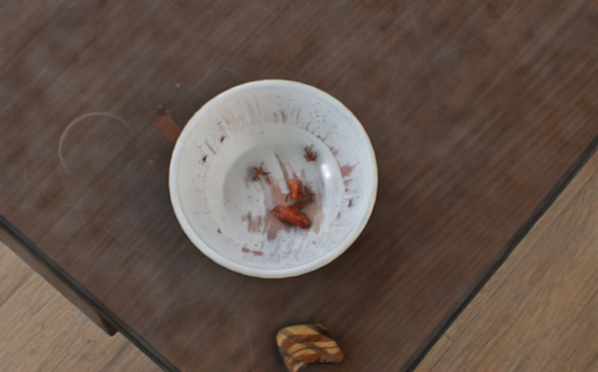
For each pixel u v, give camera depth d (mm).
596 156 1754
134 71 1010
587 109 996
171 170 938
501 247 963
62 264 963
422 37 1016
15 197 979
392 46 1014
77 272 961
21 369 1674
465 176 981
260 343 943
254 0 1027
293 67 1009
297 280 957
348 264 961
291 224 959
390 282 956
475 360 1671
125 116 998
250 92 960
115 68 1010
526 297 1696
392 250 964
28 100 1003
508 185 978
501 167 983
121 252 965
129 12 1025
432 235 967
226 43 1016
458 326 1685
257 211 963
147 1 1028
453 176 981
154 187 980
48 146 991
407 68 1008
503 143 988
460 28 1018
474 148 987
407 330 945
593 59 1009
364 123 994
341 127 957
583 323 1685
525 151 986
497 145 988
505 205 973
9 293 1705
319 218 958
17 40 1019
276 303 952
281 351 933
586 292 1697
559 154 985
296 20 1021
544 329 1683
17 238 976
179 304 953
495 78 1005
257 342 944
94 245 967
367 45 1014
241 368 938
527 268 1708
